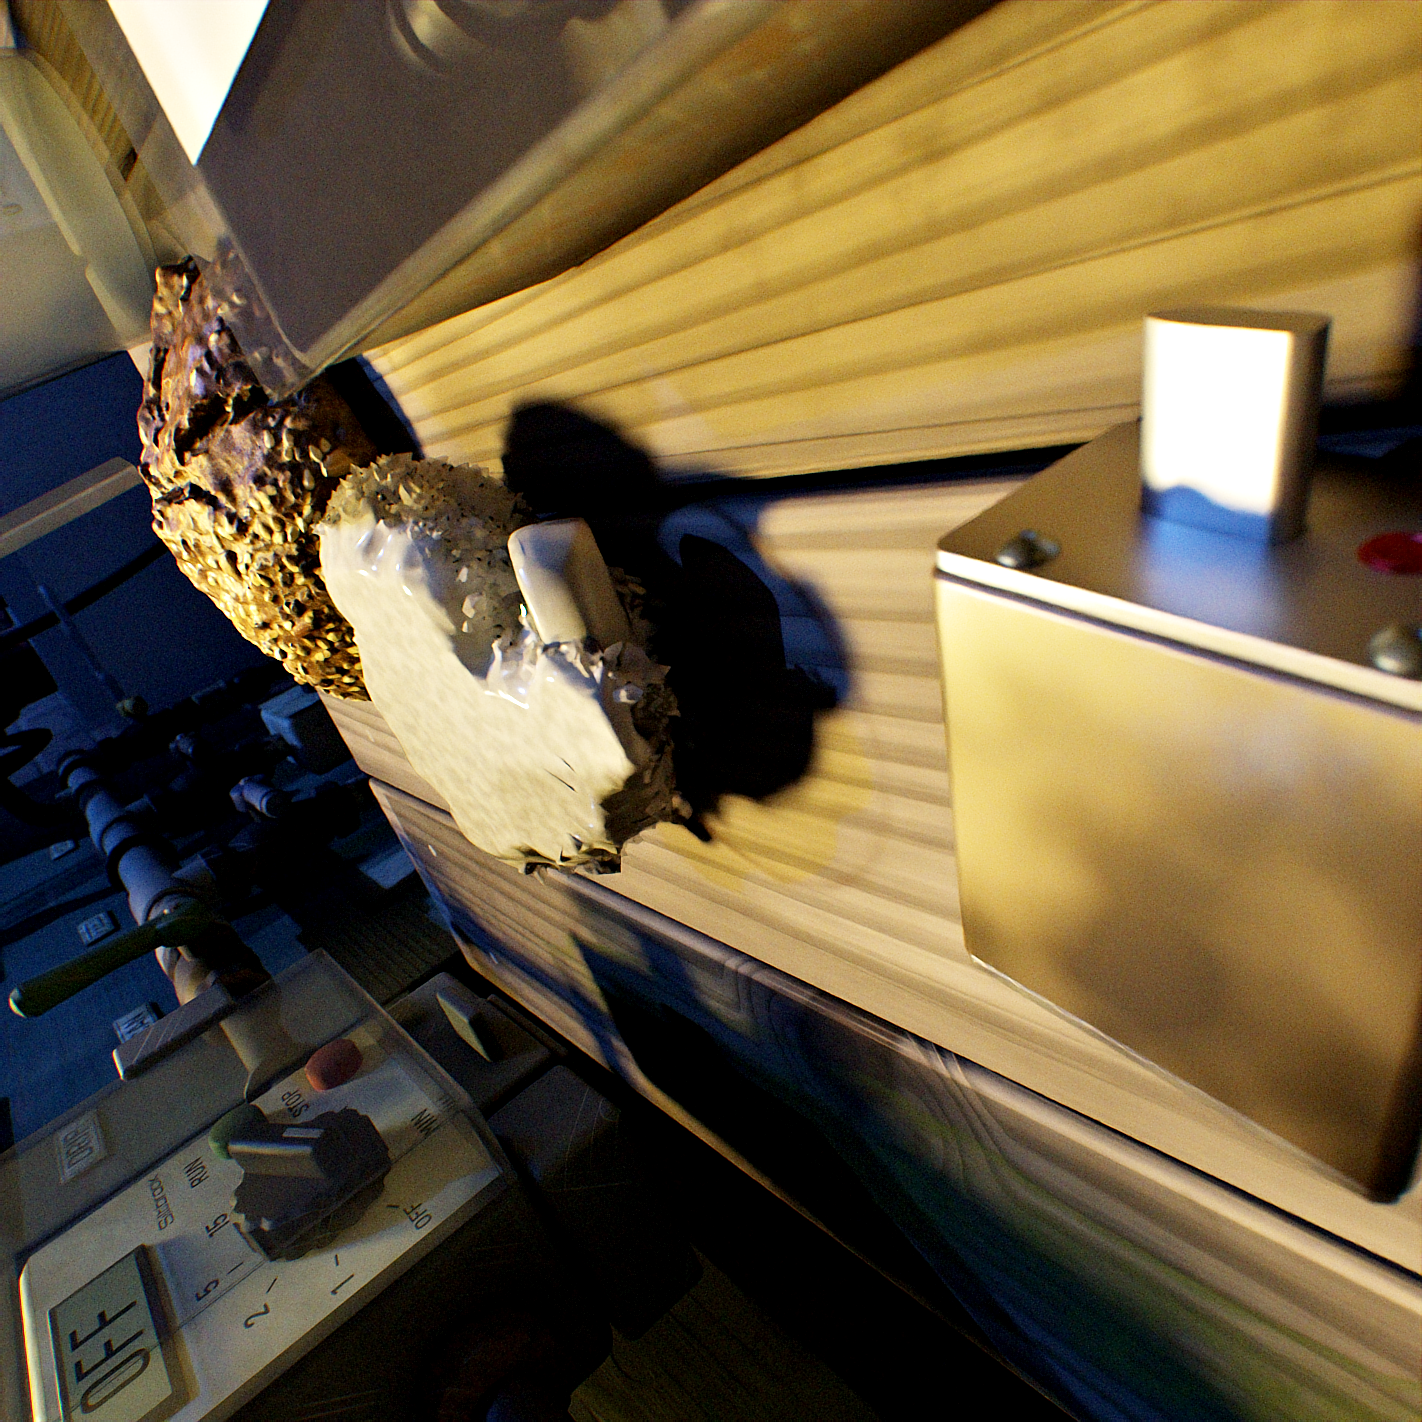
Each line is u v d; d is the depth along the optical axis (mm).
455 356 202
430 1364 233
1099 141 92
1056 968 106
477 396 204
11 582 1416
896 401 124
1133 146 90
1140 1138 163
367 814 753
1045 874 100
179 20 103
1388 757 68
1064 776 91
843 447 135
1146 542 84
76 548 1452
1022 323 107
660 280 146
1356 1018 81
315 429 236
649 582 190
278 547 248
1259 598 75
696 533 171
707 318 142
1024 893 104
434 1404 227
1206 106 84
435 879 467
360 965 555
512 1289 246
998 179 101
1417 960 74
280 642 276
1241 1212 154
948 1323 266
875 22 76
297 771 910
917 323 116
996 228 103
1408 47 73
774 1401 268
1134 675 80
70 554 1449
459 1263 238
